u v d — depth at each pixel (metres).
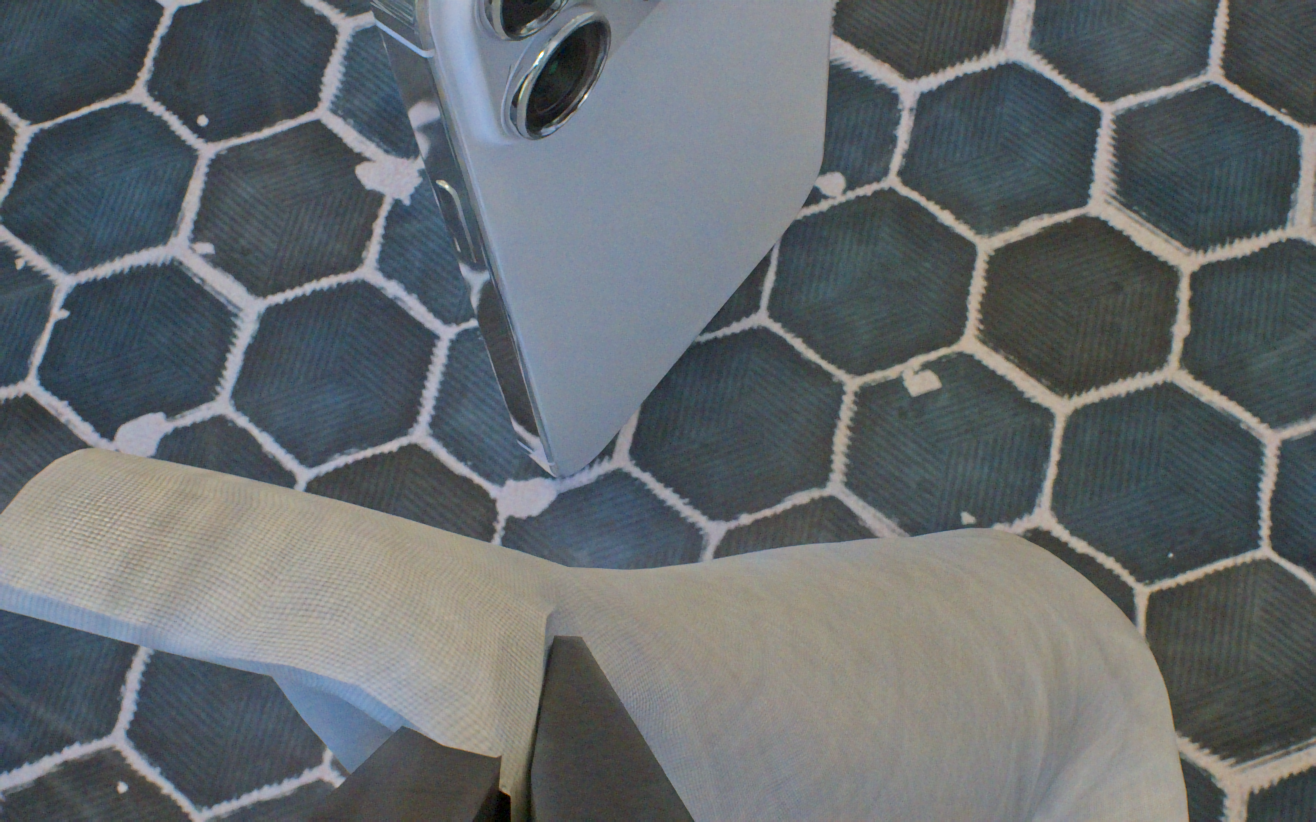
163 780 0.291
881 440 0.305
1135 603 0.293
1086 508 0.299
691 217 0.275
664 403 0.310
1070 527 0.298
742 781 0.126
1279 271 0.313
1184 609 0.292
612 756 0.090
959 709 0.182
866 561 0.210
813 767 0.137
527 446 0.290
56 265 0.326
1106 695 0.250
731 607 0.151
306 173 0.330
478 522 0.304
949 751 0.172
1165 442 0.303
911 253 0.318
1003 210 0.320
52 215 0.330
